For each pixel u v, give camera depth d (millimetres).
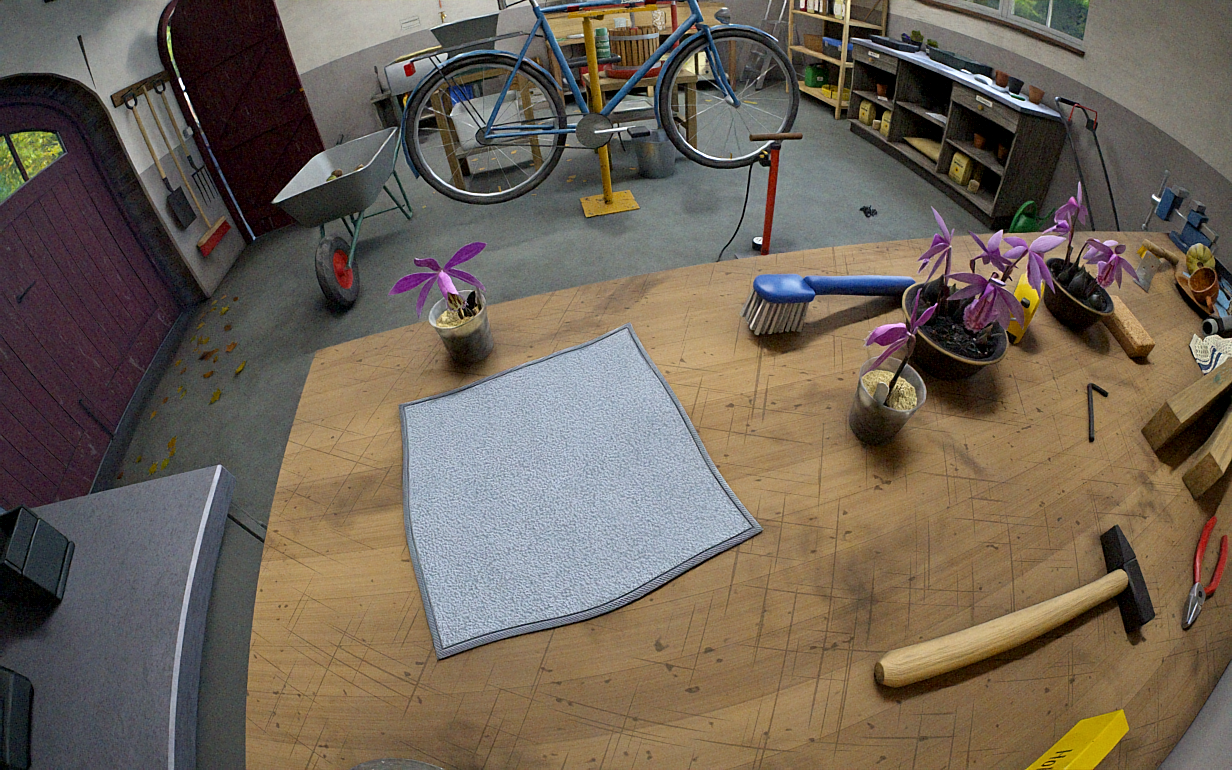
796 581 307
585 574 328
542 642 298
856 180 2598
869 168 2734
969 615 262
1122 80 1075
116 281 1873
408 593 327
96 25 1009
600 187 2695
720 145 3054
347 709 264
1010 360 415
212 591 347
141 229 2040
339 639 302
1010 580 270
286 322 2178
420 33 3626
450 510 372
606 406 429
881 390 325
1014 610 253
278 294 2404
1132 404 344
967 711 217
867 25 2791
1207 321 380
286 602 322
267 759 229
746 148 2995
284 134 2570
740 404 418
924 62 2084
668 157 2610
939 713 222
